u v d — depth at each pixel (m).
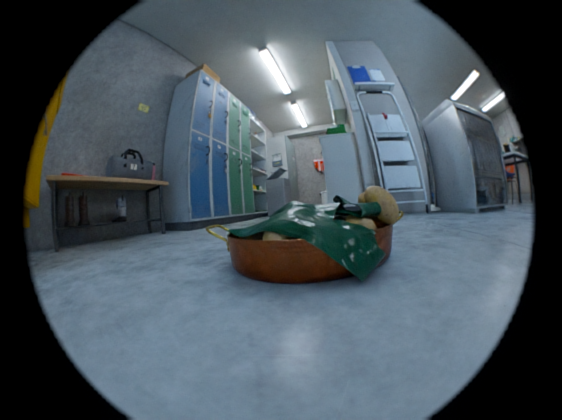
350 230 0.250
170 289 0.236
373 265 0.224
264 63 1.852
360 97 1.351
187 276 0.304
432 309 0.112
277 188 2.775
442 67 0.973
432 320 0.096
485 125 0.454
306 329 0.146
